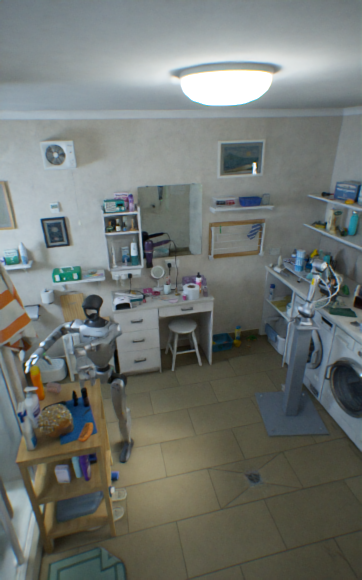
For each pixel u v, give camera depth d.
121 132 2.751
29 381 3.313
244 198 3.196
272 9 0.575
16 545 1.719
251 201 3.095
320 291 2.977
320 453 2.509
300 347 2.519
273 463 2.439
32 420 1.736
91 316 2.079
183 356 3.643
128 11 0.566
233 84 1.022
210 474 2.370
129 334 3.098
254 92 1.078
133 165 2.881
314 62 1.011
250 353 3.668
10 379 1.872
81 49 0.798
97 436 1.715
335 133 3.167
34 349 3.416
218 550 1.942
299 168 3.234
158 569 1.865
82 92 1.547
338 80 1.382
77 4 0.535
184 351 3.404
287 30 0.691
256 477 2.343
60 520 1.920
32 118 2.567
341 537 1.999
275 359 3.561
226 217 3.279
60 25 0.631
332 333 2.663
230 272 3.554
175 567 1.872
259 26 0.660
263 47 0.817
